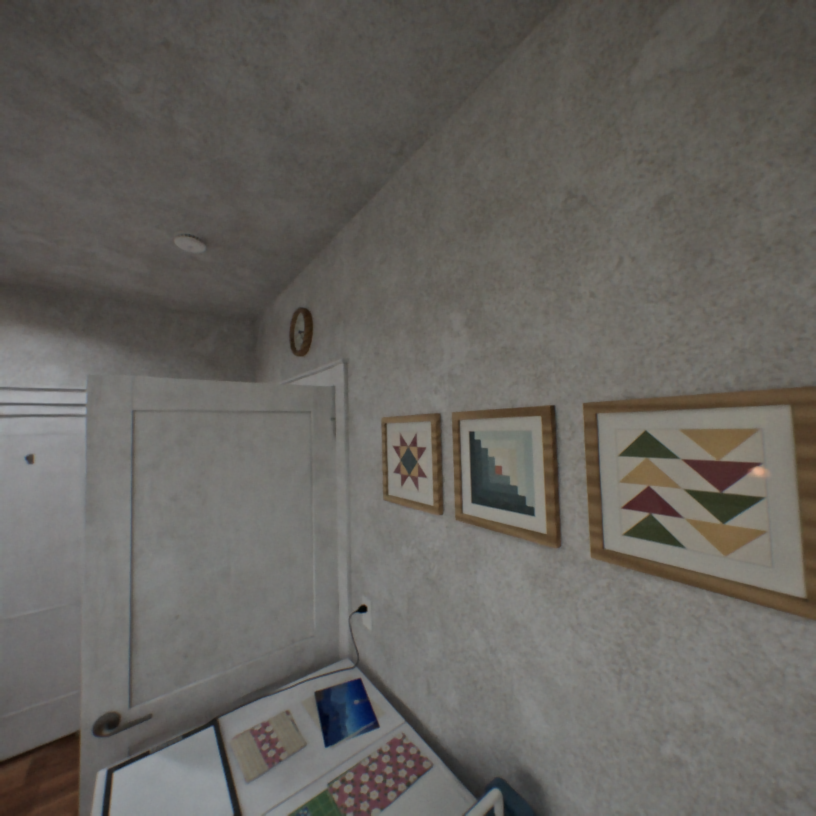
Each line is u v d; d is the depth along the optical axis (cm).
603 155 68.3
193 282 211.8
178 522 124.3
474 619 94.1
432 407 108.6
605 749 67.2
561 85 75.4
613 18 67.0
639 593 62.8
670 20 59.7
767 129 50.2
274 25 78.7
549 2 75.7
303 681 128.2
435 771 87.3
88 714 107.1
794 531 46.9
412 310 117.1
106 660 110.2
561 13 75.5
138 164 118.1
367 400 140.5
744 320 52.0
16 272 193.0
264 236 163.8
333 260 167.2
